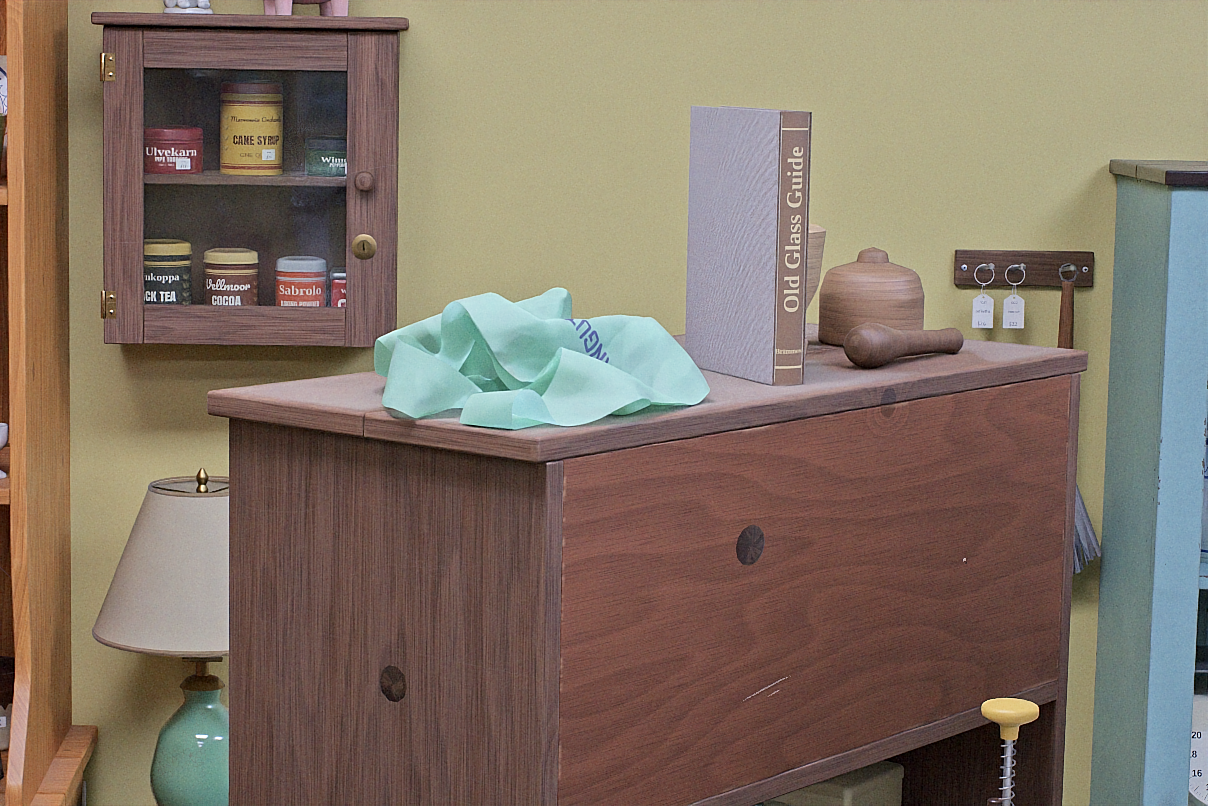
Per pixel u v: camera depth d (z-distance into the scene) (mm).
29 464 3316
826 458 2184
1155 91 3725
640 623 2016
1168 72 3723
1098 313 3761
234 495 2116
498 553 1950
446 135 3677
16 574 3311
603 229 3706
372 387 2147
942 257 3738
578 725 1971
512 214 3696
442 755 2002
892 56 3698
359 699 2051
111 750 3760
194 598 3444
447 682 1992
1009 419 2400
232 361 3700
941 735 2363
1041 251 3734
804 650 2187
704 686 2086
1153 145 3735
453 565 1978
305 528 2070
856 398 2208
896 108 3707
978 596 2389
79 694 3748
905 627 2301
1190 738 3547
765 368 2209
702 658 2080
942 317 3749
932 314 3748
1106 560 3762
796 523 2160
